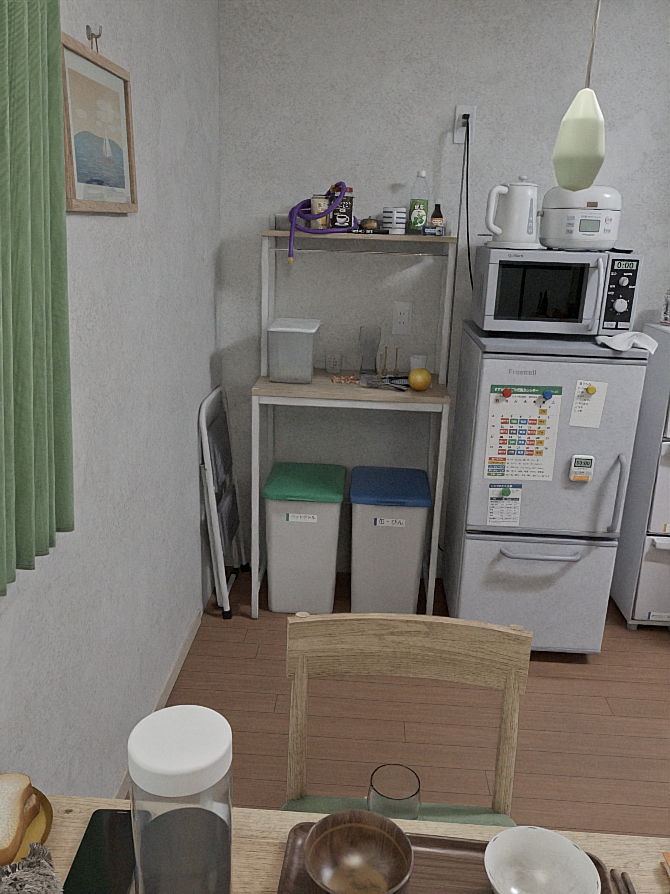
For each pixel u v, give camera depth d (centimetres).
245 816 90.0
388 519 258.8
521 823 180.8
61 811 89.8
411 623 123.5
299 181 262.8
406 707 222.7
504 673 122.6
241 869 82.6
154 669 208.8
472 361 239.0
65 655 143.7
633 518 268.4
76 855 82.7
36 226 100.5
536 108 251.6
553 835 80.7
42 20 95.0
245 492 299.0
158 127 187.5
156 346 195.2
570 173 32.7
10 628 120.2
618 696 231.5
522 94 250.6
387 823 80.9
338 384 254.0
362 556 264.0
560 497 229.4
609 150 254.1
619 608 278.1
